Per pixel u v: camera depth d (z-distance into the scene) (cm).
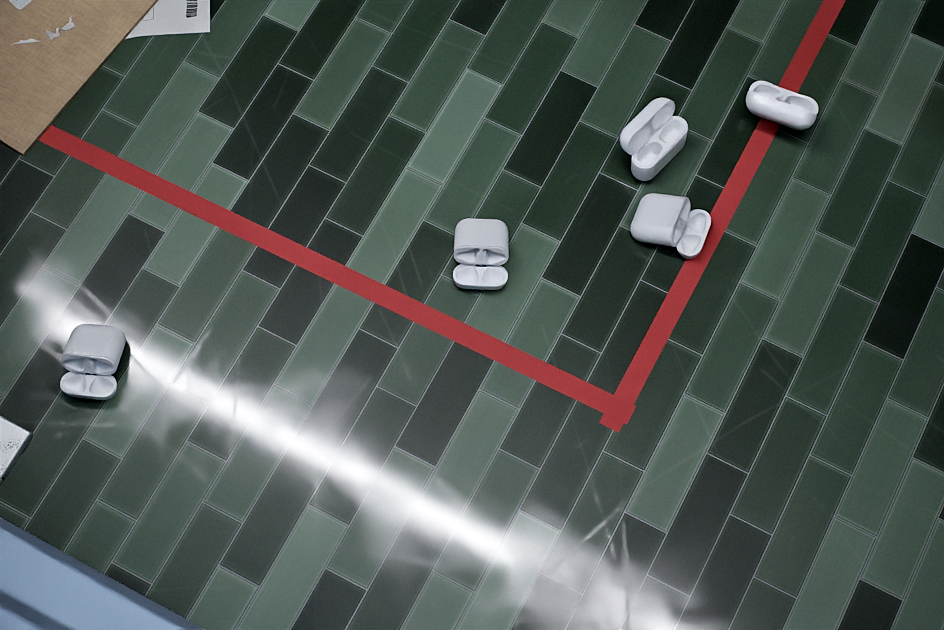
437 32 135.4
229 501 119.5
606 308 126.0
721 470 121.1
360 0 136.4
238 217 128.4
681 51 135.1
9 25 134.3
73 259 126.8
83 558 117.6
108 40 134.0
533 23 135.9
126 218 128.2
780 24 136.3
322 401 122.6
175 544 118.2
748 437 122.2
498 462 121.1
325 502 119.6
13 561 15.9
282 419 122.0
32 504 119.1
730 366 124.4
